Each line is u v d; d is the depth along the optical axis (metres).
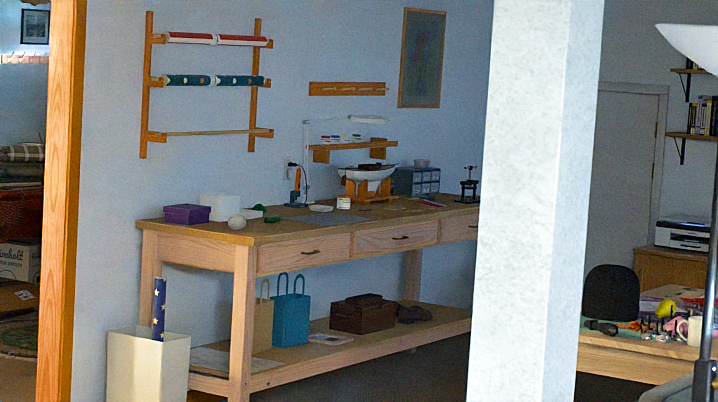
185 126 6.746
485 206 3.355
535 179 3.287
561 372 3.390
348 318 7.425
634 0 8.929
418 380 7.846
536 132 3.279
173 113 6.665
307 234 6.505
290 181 7.450
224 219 6.627
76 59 6.093
